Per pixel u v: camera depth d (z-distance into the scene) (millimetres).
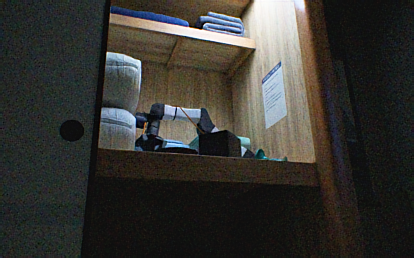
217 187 1702
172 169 1139
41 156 957
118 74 1320
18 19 1072
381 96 2223
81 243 915
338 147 1278
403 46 2092
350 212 1197
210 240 1948
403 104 2055
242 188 1743
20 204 901
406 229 1951
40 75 1034
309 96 1408
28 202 909
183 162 1159
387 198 1984
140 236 1837
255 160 1250
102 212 1817
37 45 1063
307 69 1439
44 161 955
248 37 2132
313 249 1333
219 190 1783
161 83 2190
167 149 1261
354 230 1177
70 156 982
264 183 1231
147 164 1118
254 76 1997
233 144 1388
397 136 2076
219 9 2231
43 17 1101
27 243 876
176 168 1144
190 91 2237
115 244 1784
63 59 1074
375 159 2055
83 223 933
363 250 1161
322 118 1316
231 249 1968
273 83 1764
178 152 1262
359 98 2185
